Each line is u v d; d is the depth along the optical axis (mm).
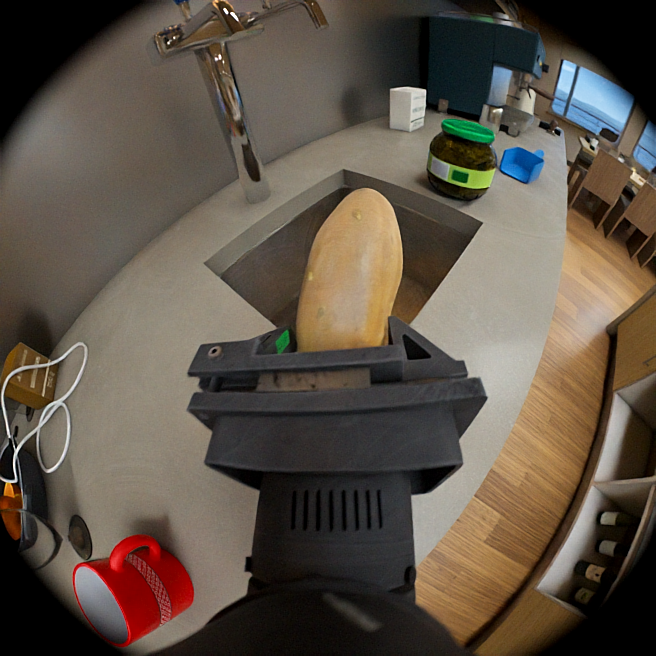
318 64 382
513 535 694
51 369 264
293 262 505
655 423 552
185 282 325
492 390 207
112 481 190
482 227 319
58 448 209
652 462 477
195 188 417
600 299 1197
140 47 138
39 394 221
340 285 120
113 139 226
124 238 355
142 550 135
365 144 509
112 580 74
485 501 811
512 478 833
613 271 1306
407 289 552
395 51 463
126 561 104
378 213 125
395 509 59
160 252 379
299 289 578
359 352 85
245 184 369
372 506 57
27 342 248
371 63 460
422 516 163
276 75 348
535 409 965
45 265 237
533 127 726
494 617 480
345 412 71
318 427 71
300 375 85
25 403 211
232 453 68
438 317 252
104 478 191
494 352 225
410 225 441
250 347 95
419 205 392
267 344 111
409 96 457
